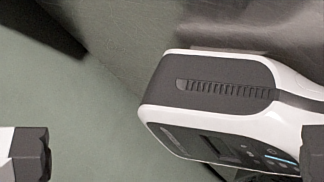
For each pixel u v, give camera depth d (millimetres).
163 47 564
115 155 652
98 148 638
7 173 246
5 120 574
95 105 635
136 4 527
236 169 707
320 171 248
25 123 587
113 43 589
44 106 599
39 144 251
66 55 612
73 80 618
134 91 649
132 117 664
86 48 614
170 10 517
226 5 486
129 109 661
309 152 246
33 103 591
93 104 633
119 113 653
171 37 547
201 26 519
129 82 637
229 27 506
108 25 568
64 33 610
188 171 715
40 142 252
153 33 552
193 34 532
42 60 596
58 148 609
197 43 540
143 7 527
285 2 459
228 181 741
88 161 631
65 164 615
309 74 518
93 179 636
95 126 635
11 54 576
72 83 617
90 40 600
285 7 463
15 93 580
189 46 548
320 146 247
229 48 529
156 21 536
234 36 514
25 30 584
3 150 249
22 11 582
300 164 264
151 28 547
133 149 666
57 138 608
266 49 512
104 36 585
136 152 668
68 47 613
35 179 251
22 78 584
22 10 582
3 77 572
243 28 501
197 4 498
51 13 586
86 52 626
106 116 643
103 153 642
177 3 506
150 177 681
